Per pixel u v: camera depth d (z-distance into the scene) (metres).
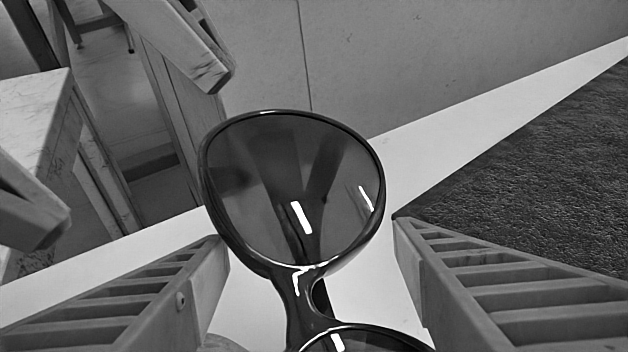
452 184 0.241
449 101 0.380
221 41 0.120
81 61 2.301
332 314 0.124
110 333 0.073
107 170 0.573
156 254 0.231
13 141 0.412
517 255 0.086
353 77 0.321
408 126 0.292
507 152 0.256
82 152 0.557
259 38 0.275
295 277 0.107
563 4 0.378
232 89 0.285
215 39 0.119
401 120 0.367
